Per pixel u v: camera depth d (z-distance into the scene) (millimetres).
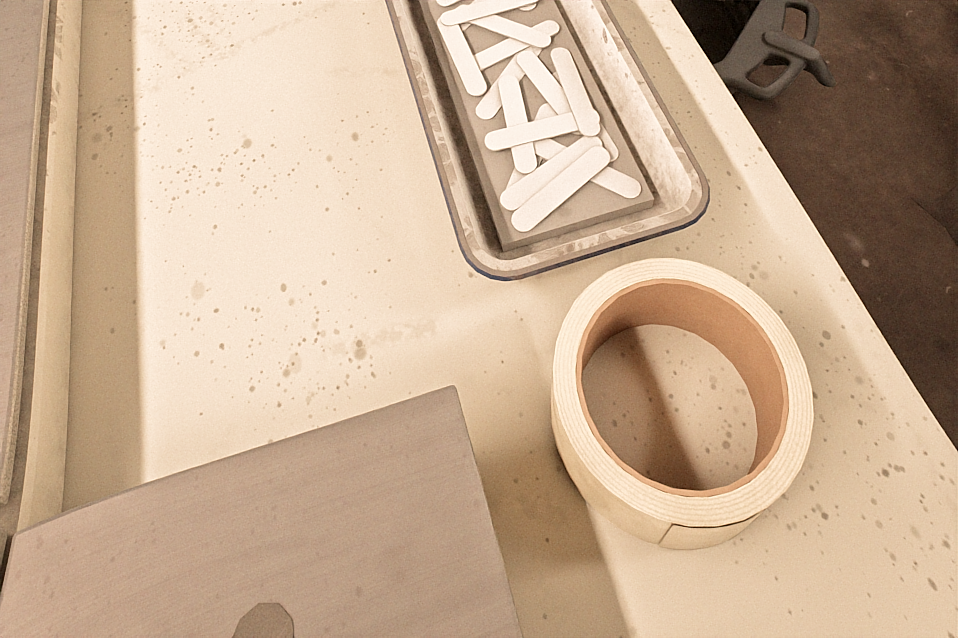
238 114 475
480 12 493
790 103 1511
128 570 288
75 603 284
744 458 342
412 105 471
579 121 436
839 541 321
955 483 333
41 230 393
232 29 520
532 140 431
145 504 300
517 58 470
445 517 291
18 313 352
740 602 311
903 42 1588
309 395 370
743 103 1517
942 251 1313
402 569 282
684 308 362
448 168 403
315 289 402
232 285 406
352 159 450
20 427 332
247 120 472
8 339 344
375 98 476
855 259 1308
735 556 320
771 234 407
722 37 1622
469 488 297
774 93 1348
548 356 374
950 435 1141
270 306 398
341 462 305
